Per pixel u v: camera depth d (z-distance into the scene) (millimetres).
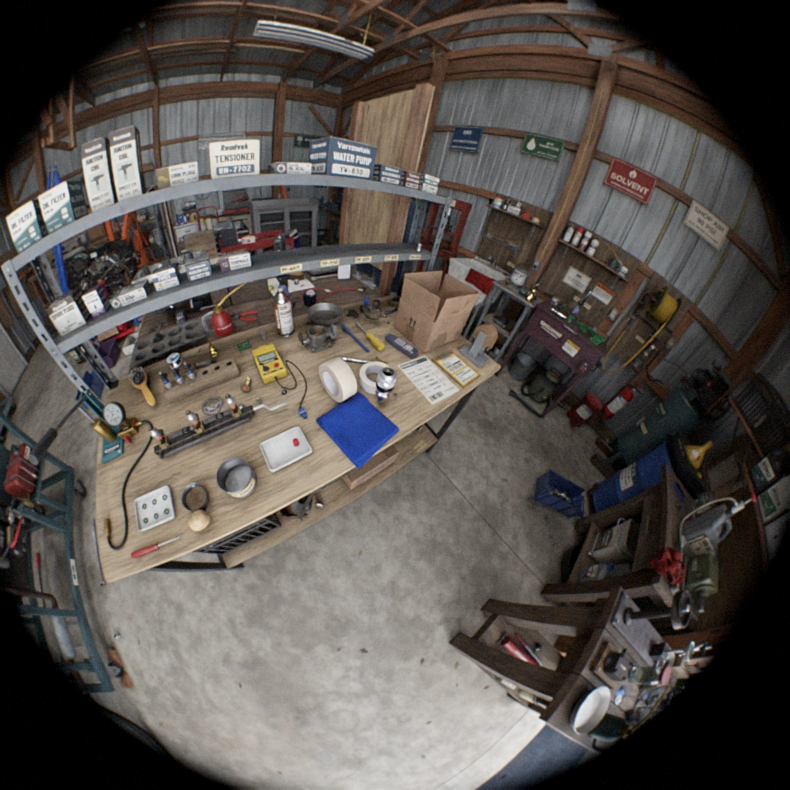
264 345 722
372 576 942
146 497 334
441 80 1371
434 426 1697
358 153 466
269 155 2928
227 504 396
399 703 434
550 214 1563
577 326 1552
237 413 506
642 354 1307
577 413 1878
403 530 1143
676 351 1024
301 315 932
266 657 532
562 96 747
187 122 1563
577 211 1366
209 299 978
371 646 672
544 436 1777
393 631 740
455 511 1254
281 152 2913
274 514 891
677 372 1055
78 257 1046
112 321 334
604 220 1201
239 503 405
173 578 658
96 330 308
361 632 722
